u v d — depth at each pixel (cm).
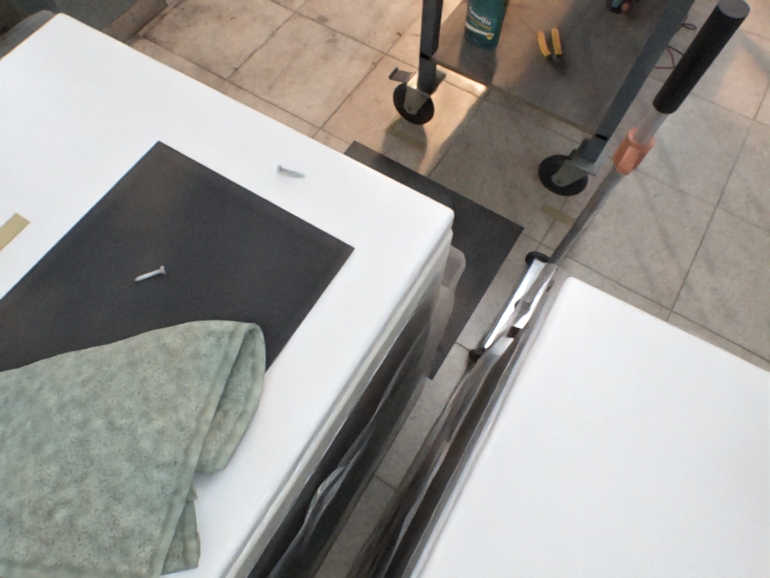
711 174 151.7
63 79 54.1
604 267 139.0
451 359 128.4
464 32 133.9
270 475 38.0
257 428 39.4
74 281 44.1
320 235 46.0
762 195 148.7
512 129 158.6
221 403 39.3
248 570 42.2
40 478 33.0
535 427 39.4
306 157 49.9
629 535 36.3
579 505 37.1
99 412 35.0
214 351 39.1
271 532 42.9
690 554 35.9
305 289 43.8
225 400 39.4
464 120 160.0
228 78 167.6
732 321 132.7
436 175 151.4
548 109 123.3
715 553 35.9
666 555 35.8
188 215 46.8
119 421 35.2
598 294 44.0
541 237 142.9
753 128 158.8
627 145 65.1
